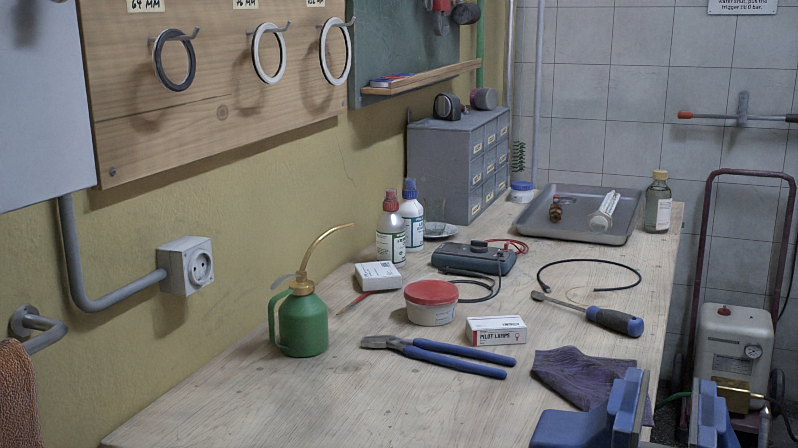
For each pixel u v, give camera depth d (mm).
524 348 1212
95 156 895
